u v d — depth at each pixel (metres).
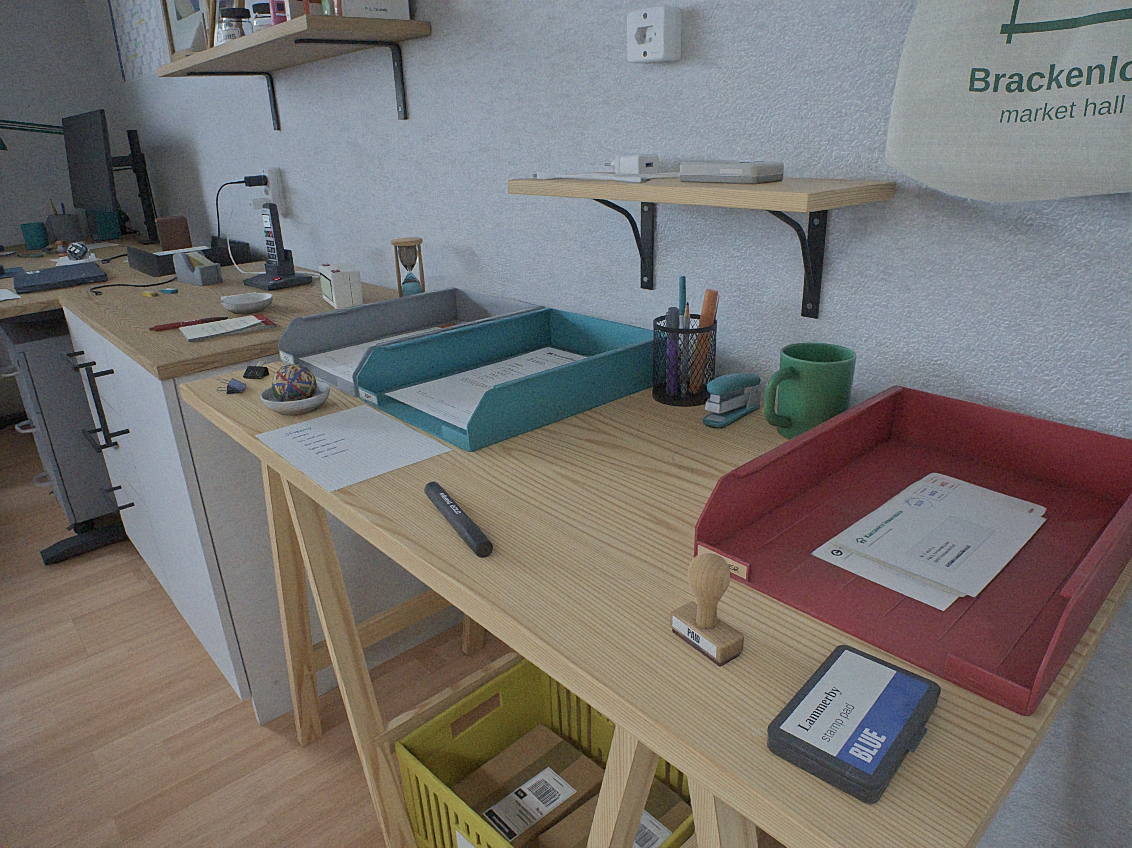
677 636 0.514
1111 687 0.746
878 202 0.795
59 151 2.998
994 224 0.715
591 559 0.610
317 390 0.999
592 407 0.933
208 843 1.172
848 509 0.663
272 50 1.382
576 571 0.594
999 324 0.737
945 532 0.612
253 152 2.011
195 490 1.219
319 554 1.019
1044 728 0.429
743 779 0.397
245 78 1.923
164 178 2.696
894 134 0.682
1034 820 0.849
